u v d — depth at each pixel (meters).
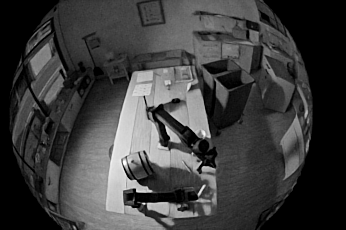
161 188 0.950
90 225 1.196
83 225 1.159
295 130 1.014
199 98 1.469
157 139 1.238
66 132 2.379
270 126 1.821
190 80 1.655
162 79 1.775
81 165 1.950
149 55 2.865
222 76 1.481
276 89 1.676
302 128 0.817
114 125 2.401
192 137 0.705
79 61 3.064
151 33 2.633
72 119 2.509
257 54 2.571
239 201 1.243
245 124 1.977
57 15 1.616
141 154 0.899
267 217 0.636
